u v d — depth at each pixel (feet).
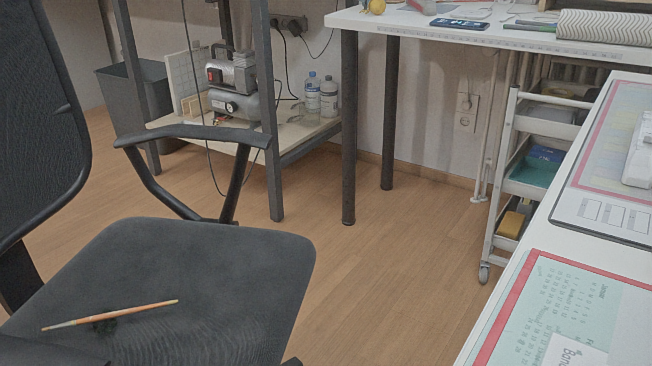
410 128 6.901
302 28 7.053
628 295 1.471
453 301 4.883
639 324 1.370
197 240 3.154
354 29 4.726
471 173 6.659
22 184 2.801
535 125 4.206
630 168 2.058
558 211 1.916
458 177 6.753
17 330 2.500
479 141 6.398
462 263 5.394
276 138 5.643
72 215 6.421
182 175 7.319
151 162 7.189
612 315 1.402
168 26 8.846
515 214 5.144
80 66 9.460
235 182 3.344
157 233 3.229
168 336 2.471
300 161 7.636
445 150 6.735
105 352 2.378
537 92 5.140
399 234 5.893
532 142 5.475
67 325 2.424
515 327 1.371
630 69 4.667
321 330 4.588
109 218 6.339
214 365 2.286
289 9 7.207
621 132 2.549
